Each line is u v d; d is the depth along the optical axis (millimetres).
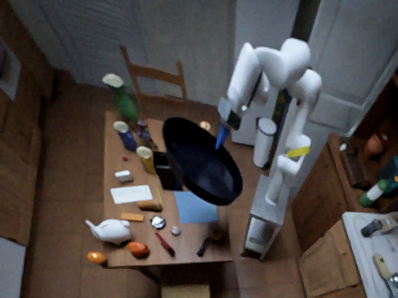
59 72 1643
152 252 811
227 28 1548
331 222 1389
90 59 1607
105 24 1445
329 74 1080
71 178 1485
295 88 685
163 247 832
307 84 649
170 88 1885
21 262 1149
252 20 1266
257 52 525
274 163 1640
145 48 1592
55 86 1654
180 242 863
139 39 1544
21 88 1323
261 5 1211
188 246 870
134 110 880
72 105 1656
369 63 1062
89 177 1532
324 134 1450
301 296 1864
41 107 1525
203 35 1581
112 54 1605
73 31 1459
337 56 1008
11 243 1106
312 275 1599
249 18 1255
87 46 1541
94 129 1659
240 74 487
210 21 1515
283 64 546
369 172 1247
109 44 1548
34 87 1432
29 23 1381
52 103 1604
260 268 1804
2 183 1093
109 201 813
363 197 1118
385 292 1005
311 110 730
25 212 1208
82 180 1508
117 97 812
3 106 1155
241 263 1754
